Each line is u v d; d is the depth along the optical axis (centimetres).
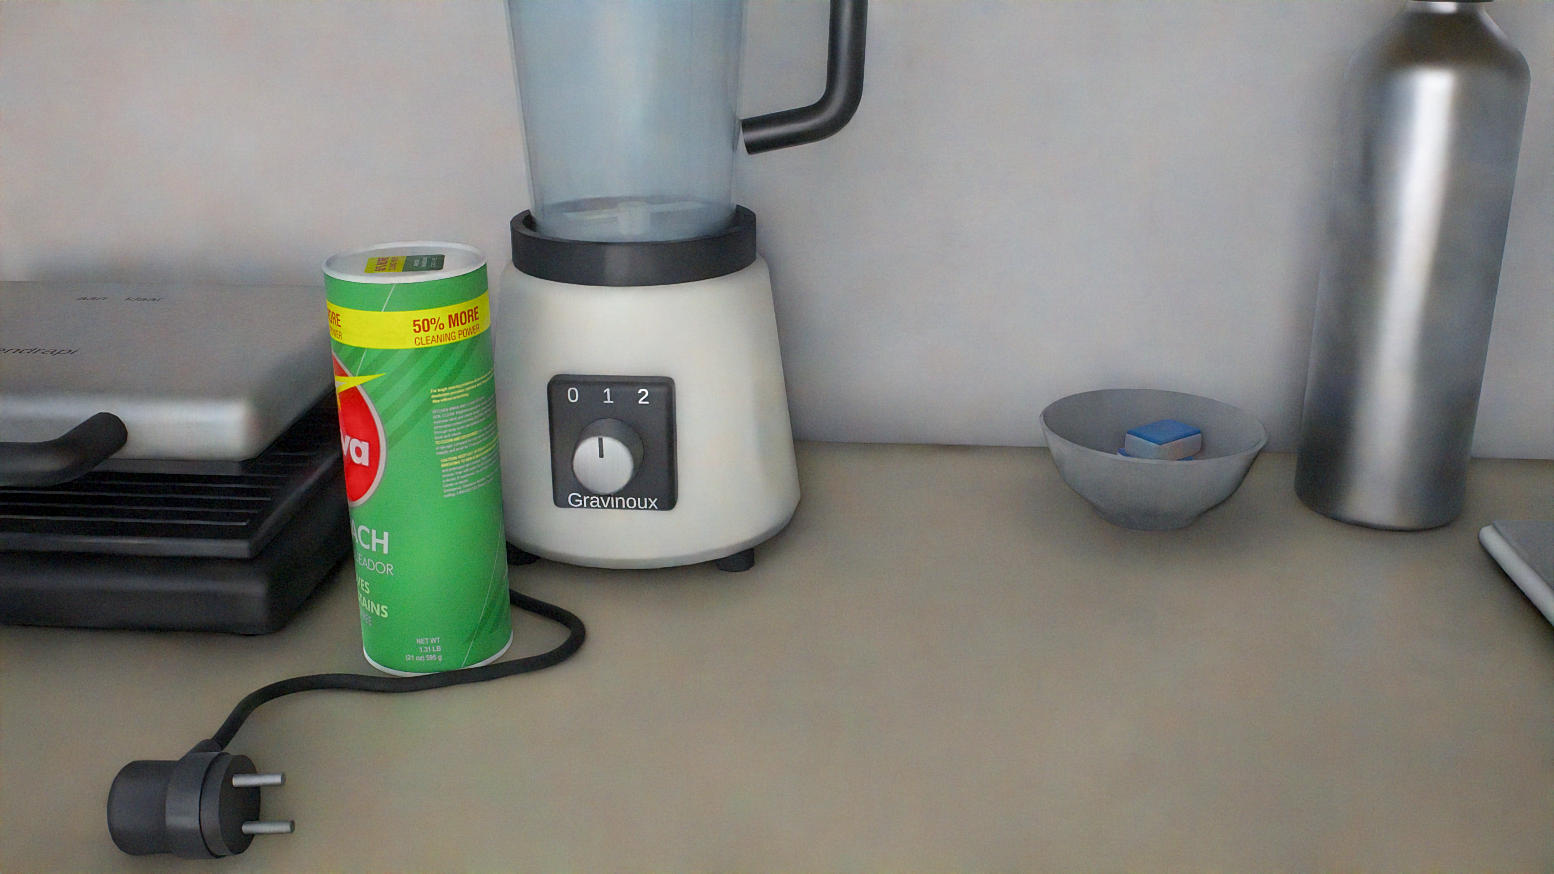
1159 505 77.1
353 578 74.7
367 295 59.4
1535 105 83.3
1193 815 55.4
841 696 63.7
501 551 66.1
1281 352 89.3
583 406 70.6
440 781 57.7
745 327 73.8
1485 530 75.3
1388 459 78.1
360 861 52.9
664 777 57.9
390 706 63.0
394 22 86.8
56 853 53.3
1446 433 77.6
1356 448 78.8
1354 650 67.3
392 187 90.1
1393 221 74.4
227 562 67.0
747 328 73.9
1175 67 84.2
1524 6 81.6
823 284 90.1
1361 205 75.5
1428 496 78.7
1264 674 65.3
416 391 60.8
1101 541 78.7
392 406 60.9
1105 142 85.9
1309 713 62.2
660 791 57.0
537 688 64.4
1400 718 61.8
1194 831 54.4
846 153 87.3
